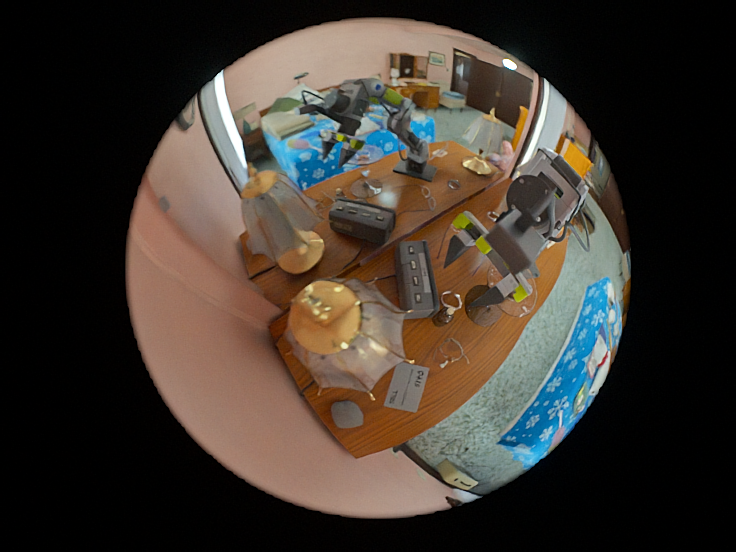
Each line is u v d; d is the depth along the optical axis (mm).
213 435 92
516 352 1138
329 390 423
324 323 198
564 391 504
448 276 565
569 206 136
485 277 559
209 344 235
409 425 374
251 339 405
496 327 483
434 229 648
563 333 1137
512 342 457
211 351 229
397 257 533
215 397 163
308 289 222
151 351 75
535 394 776
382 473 367
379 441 354
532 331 1197
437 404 398
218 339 272
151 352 74
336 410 364
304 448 251
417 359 458
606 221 1958
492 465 658
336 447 351
